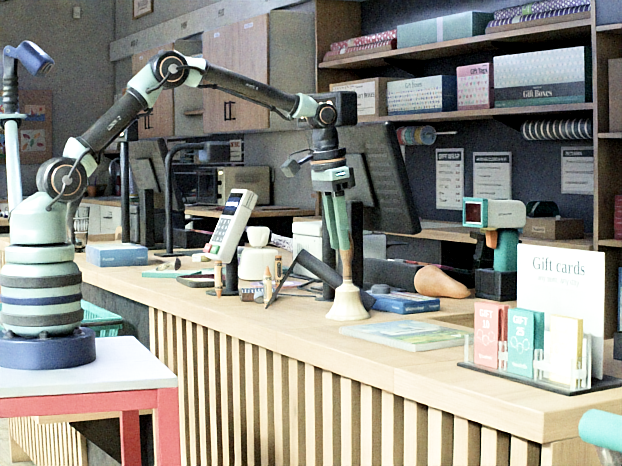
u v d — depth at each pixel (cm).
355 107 212.2
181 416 232.8
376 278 245.5
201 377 220.6
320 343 169.6
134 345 187.6
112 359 174.0
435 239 466.8
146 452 263.2
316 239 256.0
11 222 180.0
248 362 198.5
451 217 527.5
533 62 424.6
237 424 204.6
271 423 192.7
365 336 172.2
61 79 1004.4
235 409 205.1
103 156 1028.8
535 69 423.8
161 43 888.2
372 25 586.7
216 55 710.6
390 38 528.2
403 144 531.5
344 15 592.3
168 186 326.9
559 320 132.6
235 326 198.6
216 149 329.9
